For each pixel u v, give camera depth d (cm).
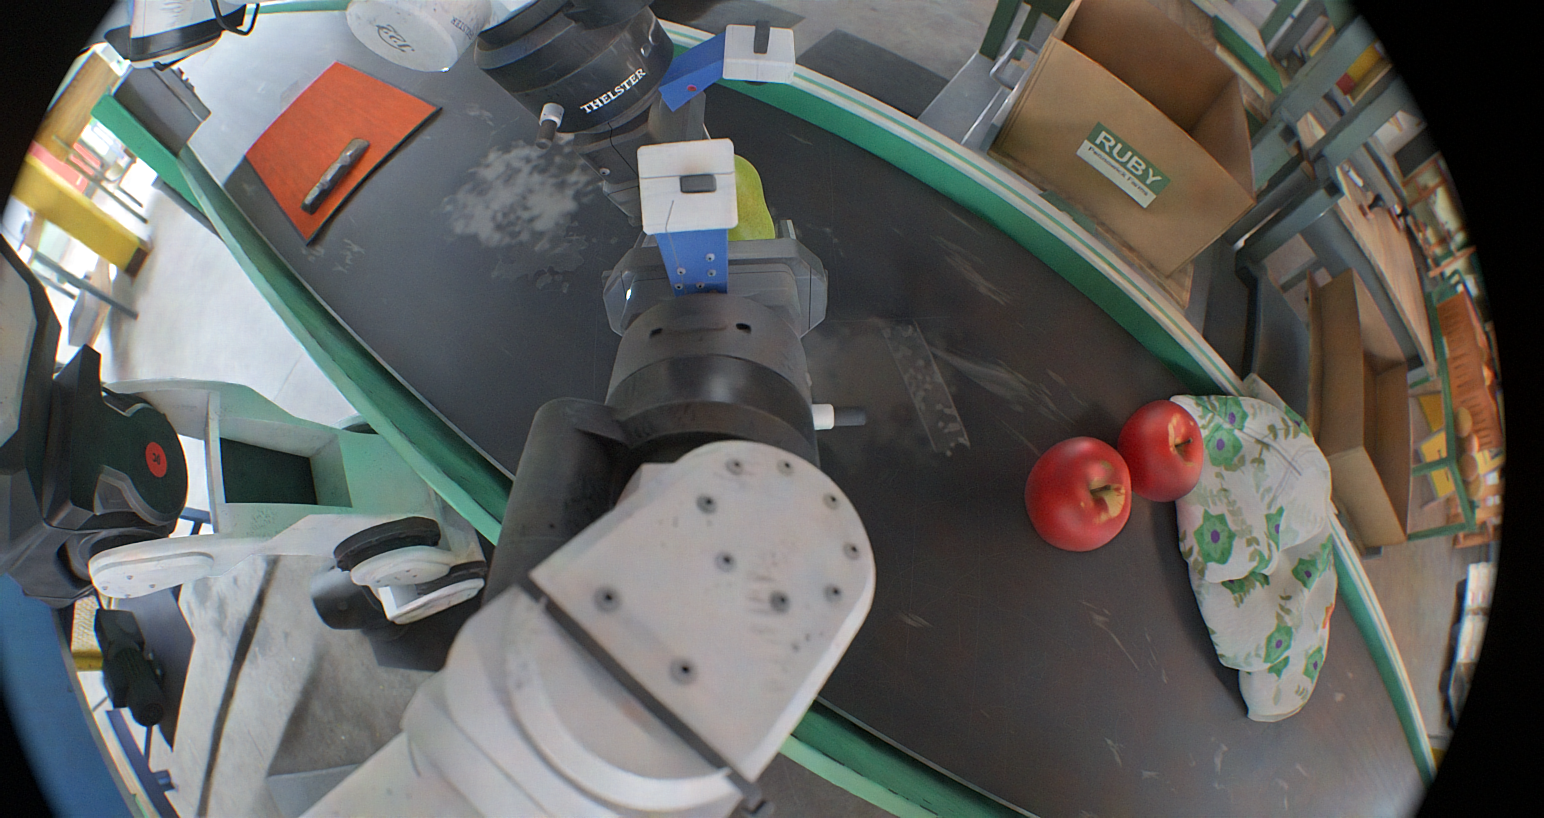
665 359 20.0
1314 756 29.2
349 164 44.3
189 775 97.4
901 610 35.8
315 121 47.8
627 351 22.1
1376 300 44.6
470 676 9.6
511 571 14.7
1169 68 48.9
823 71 143.4
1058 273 41.0
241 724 104.4
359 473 48.3
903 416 38.5
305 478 45.4
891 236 41.5
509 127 45.0
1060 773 32.7
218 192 48.9
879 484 37.6
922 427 38.3
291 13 61.5
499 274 41.4
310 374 126.2
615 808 8.9
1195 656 33.9
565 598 10.5
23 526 8.5
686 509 13.2
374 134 45.9
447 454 33.6
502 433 38.6
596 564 11.3
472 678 9.5
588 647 9.7
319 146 46.4
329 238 43.3
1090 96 39.1
